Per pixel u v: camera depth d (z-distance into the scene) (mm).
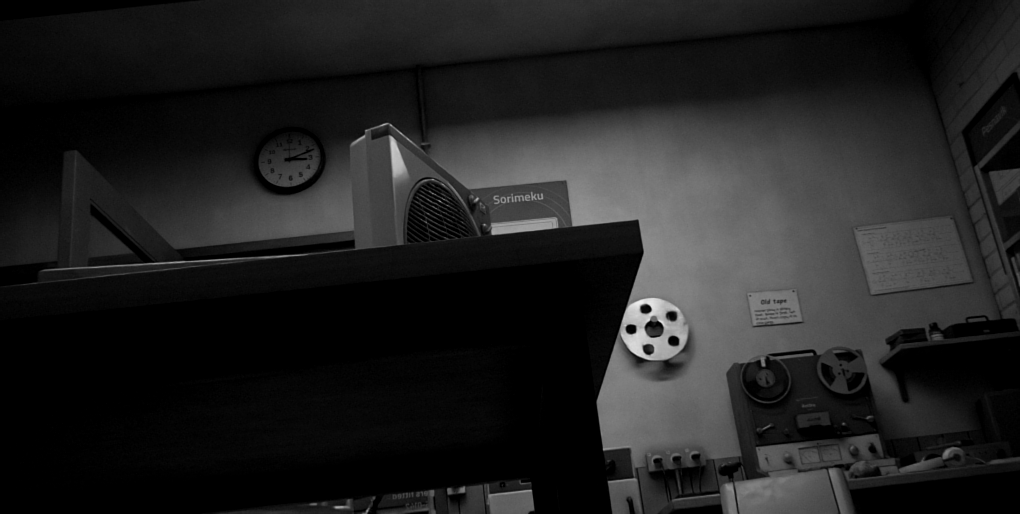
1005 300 3889
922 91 4309
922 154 4200
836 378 3608
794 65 4368
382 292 819
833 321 3944
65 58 4051
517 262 796
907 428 3787
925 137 4229
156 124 4322
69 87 4249
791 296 3980
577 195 4162
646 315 3931
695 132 4258
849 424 3570
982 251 4026
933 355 3818
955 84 4104
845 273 4016
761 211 4120
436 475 1543
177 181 4221
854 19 4413
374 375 1059
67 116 4345
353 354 828
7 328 804
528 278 825
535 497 1524
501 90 4351
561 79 4365
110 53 4052
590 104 4317
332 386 1083
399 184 1416
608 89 4342
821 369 3644
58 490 1475
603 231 804
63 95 4301
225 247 4095
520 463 1548
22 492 1460
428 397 1177
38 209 4186
